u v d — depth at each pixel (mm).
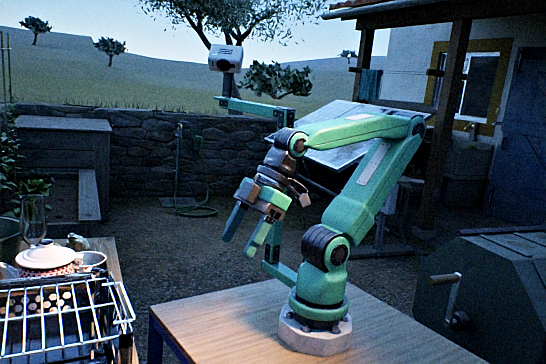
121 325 583
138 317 2619
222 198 5307
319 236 978
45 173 3714
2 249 1130
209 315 1097
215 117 5142
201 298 1176
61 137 3817
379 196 1009
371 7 4611
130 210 4531
